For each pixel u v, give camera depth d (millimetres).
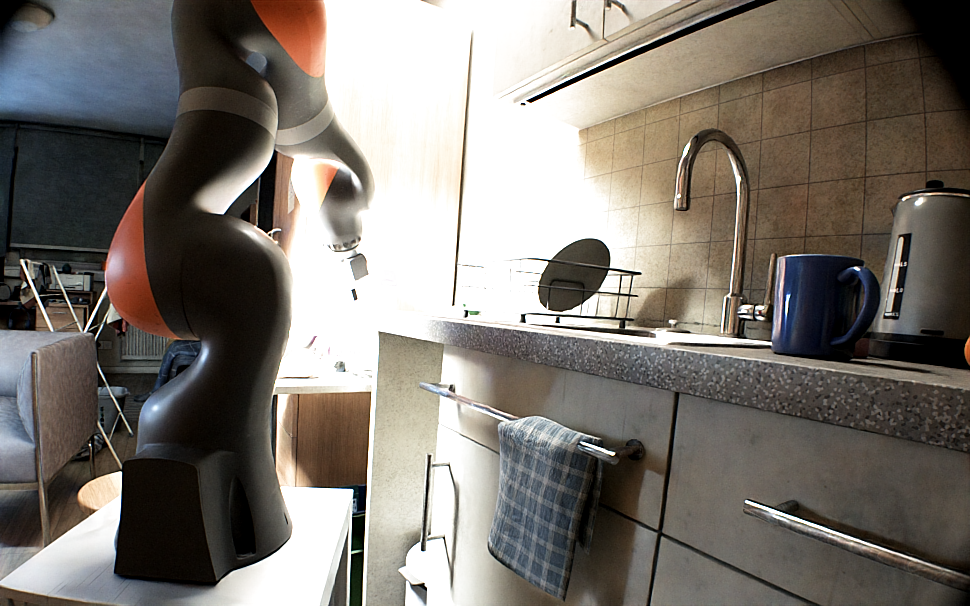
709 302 1030
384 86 1689
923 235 535
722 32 811
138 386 4383
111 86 3495
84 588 501
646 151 1170
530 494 539
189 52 612
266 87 642
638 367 462
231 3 618
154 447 572
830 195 818
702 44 861
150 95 3708
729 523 412
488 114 1774
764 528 385
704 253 1041
